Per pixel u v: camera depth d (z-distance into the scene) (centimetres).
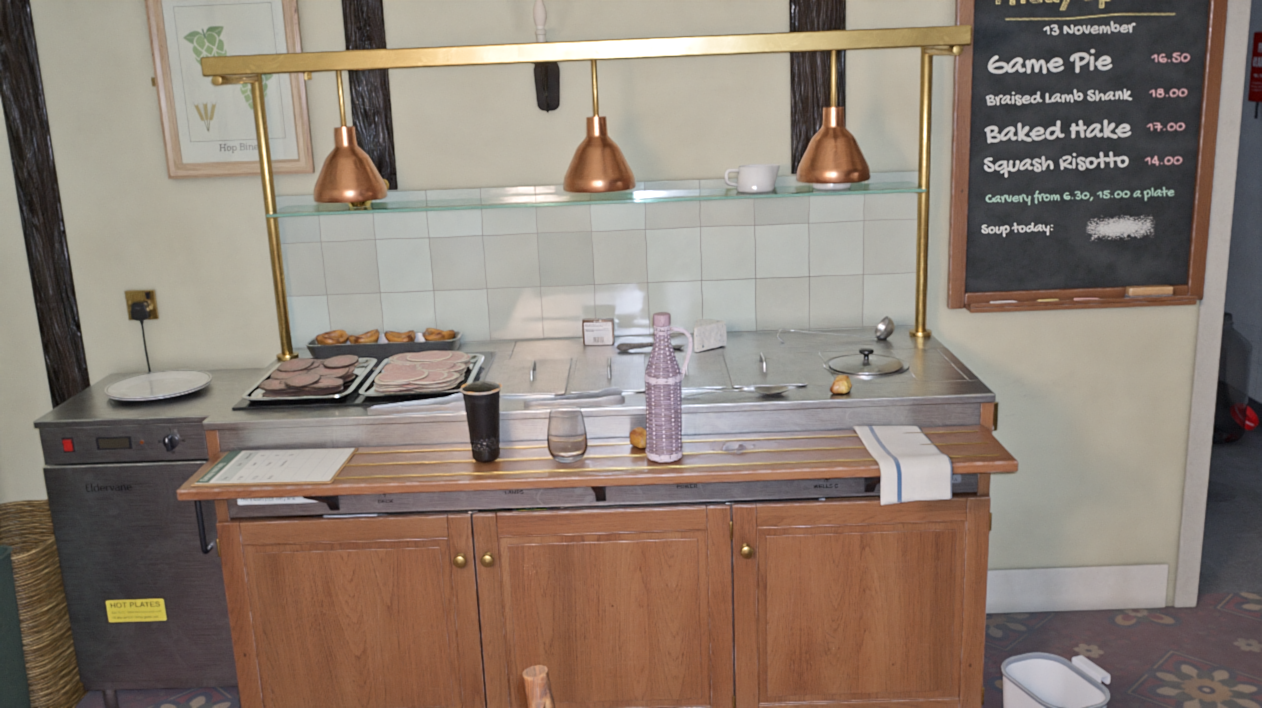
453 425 267.4
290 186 322.2
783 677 280.5
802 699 282.2
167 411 293.6
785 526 270.9
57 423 289.9
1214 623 340.2
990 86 312.6
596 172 273.0
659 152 319.1
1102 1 306.9
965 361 333.2
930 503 269.0
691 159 319.5
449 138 318.6
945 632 277.2
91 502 295.1
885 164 319.4
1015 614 350.7
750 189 303.5
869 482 263.6
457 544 272.5
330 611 277.1
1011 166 317.9
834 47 268.9
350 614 277.2
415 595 275.9
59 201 323.0
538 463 252.6
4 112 316.7
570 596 275.6
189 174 319.2
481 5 309.8
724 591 275.0
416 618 277.4
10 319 332.3
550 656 279.6
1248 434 497.3
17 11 310.0
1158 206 320.3
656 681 281.1
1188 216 320.9
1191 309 328.9
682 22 310.5
